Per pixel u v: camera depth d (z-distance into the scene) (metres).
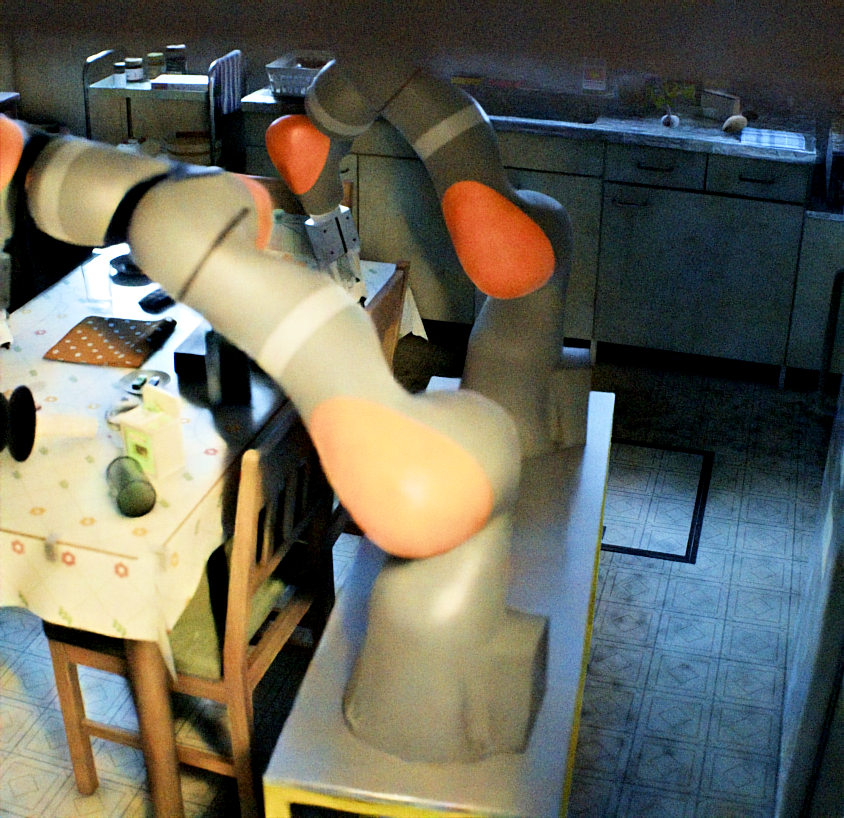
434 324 4.306
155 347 2.551
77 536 1.933
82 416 2.193
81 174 1.559
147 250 1.456
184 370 2.451
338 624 1.798
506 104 4.288
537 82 0.199
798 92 0.188
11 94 4.195
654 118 3.936
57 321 2.681
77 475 2.100
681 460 3.599
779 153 3.654
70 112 4.890
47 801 2.348
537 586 1.889
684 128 3.836
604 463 2.223
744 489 3.458
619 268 3.973
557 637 1.777
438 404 1.436
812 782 2.180
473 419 1.430
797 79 0.187
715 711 2.627
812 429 3.778
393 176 4.052
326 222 2.541
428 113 2.102
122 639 2.142
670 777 2.447
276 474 1.995
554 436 2.272
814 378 4.004
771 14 0.184
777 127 3.896
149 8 0.212
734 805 2.372
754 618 2.924
